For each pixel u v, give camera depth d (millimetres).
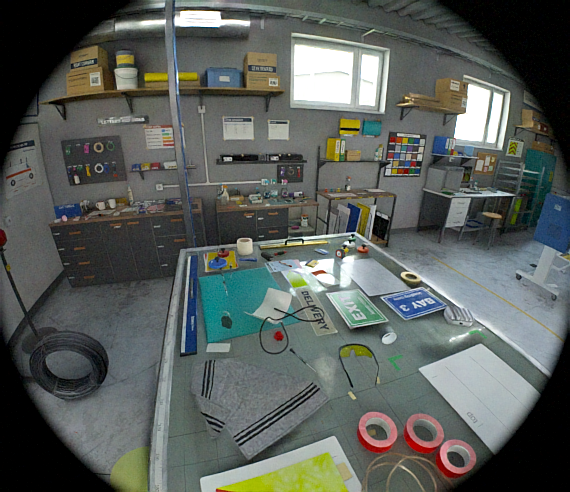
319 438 760
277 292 1388
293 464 674
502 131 4872
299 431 782
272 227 3538
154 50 2802
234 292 1493
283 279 1654
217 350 1084
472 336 1164
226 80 2894
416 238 4783
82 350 1590
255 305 1381
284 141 3728
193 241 2145
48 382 1530
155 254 3187
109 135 3052
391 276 1678
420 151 4418
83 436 1414
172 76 1619
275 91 3060
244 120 3458
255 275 1676
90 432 1454
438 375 951
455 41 3729
